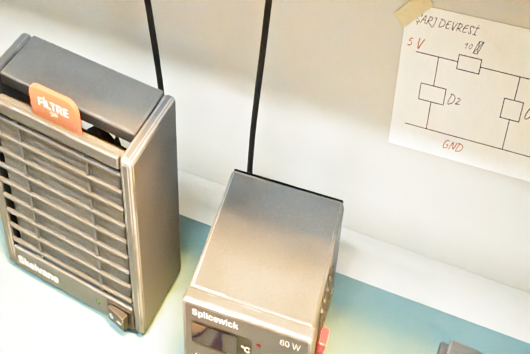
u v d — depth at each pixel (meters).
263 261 0.646
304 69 0.713
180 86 0.784
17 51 0.676
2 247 0.791
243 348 0.633
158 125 0.624
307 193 0.689
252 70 0.737
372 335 0.727
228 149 0.806
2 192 0.713
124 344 0.724
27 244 0.740
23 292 0.759
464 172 0.706
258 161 0.799
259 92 0.686
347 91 0.708
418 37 0.649
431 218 0.751
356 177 0.759
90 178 0.633
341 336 0.727
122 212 0.636
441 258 0.774
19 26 0.827
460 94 0.663
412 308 0.744
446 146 0.698
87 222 0.670
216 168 0.828
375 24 0.659
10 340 0.728
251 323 0.612
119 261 0.687
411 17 0.641
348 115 0.722
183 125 0.812
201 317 0.628
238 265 0.644
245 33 0.717
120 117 0.626
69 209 0.683
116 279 0.696
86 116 0.633
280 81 0.731
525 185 0.689
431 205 0.742
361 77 0.694
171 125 0.645
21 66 0.663
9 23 0.830
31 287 0.762
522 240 0.723
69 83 0.650
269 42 0.712
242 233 0.663
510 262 0.743
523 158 0.674
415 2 0.633
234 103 0.769
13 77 0.655
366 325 0.733
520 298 0.752
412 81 0.675
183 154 0.836
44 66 0.662
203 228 0.802
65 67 0.661
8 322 0.739
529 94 0.638
